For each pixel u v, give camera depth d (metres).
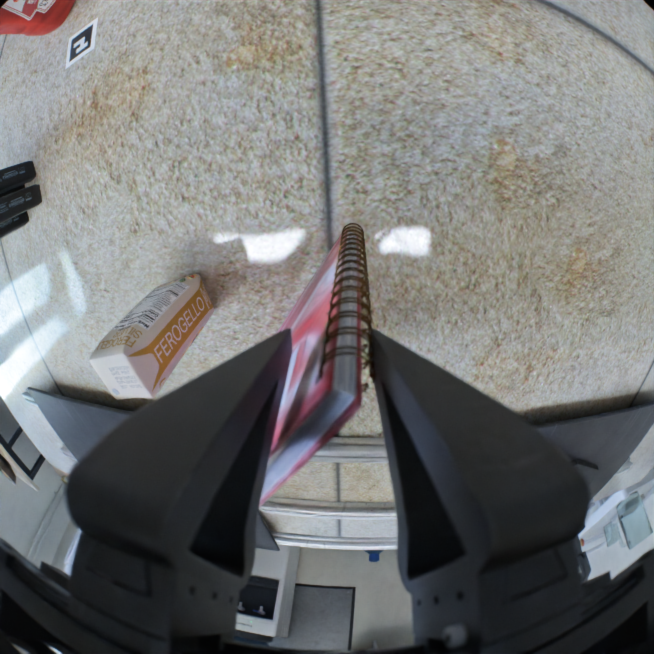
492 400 0.055
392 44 0.126
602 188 0.149
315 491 0.378
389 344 0.085
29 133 0.145
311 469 0.348
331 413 0.077
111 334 0.158
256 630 0.912
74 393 0.336
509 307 0.216
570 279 0.196
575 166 0.147
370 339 0.084
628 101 0.095
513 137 0.149
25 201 0.165
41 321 0.271
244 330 0.249
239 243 0.210
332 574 1.472
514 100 0.133
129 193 0.190
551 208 0.170
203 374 0.066
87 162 0.173
